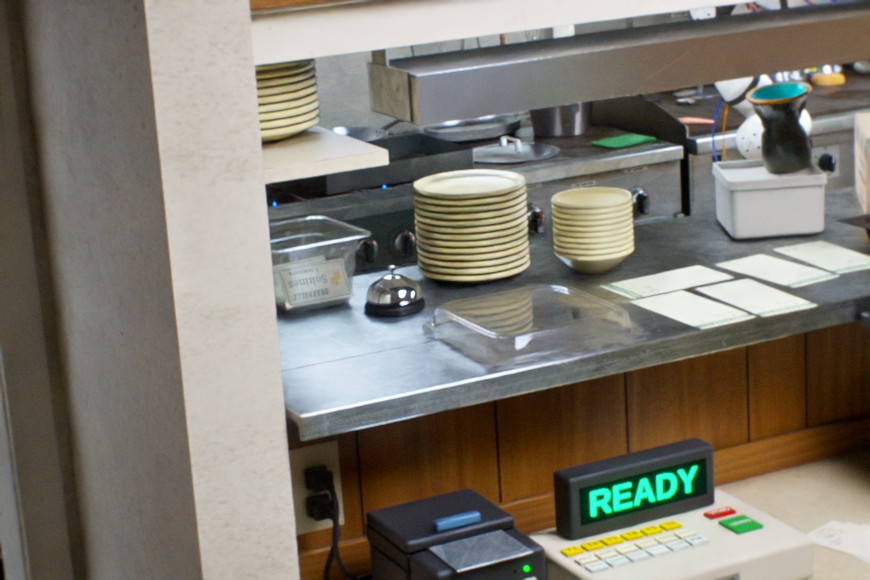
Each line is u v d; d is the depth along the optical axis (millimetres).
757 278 2720
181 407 2234
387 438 2528
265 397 2261
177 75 2133
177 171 2156
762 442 2787
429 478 2568
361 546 2528
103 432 2590
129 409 2447
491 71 2413
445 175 2856
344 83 5501
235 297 2218
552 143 5314
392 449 2534
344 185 4857
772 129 2955
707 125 5428
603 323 2552
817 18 2640
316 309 2709
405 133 5602
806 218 2925
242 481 2270
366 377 2389
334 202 4754
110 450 2572
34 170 2676
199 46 2137
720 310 2575
